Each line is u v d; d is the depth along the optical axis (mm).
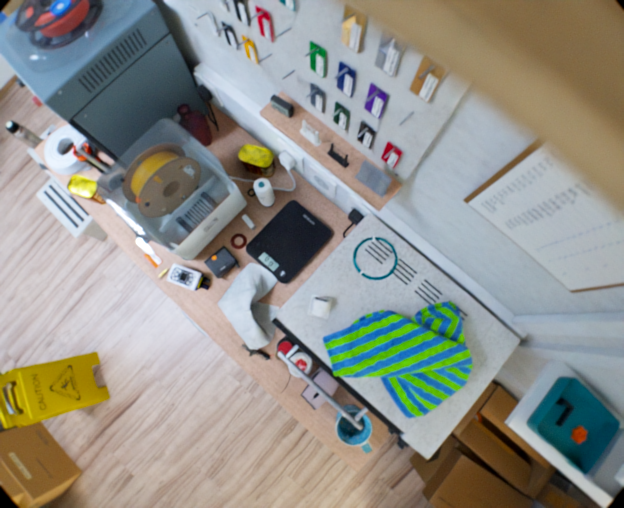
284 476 1677
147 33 701
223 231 1016
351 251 737
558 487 1393
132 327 1834
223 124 1089
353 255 731
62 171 1021
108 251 1923
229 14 555
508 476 1242
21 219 1967
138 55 726
